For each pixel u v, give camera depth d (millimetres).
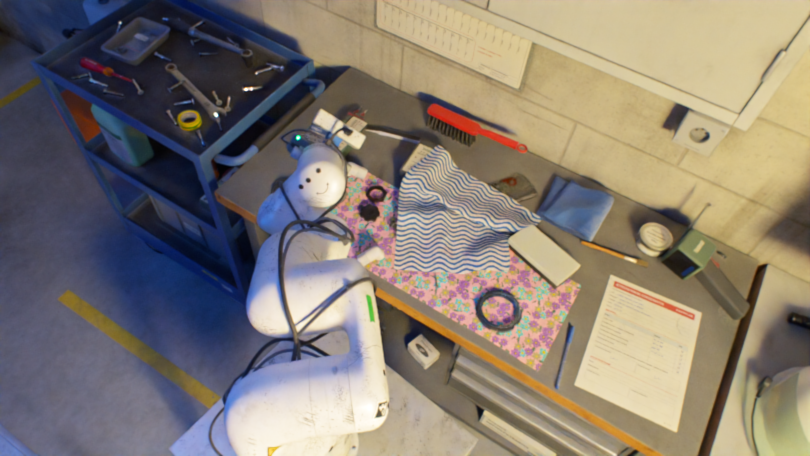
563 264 1324
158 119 1511
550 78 1378
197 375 2031
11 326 2093
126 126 1709
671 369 1229
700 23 813
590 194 1458
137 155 1802
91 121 2305
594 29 904
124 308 2160
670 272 1370
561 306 1294
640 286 1343
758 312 1322
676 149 1326
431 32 1467
